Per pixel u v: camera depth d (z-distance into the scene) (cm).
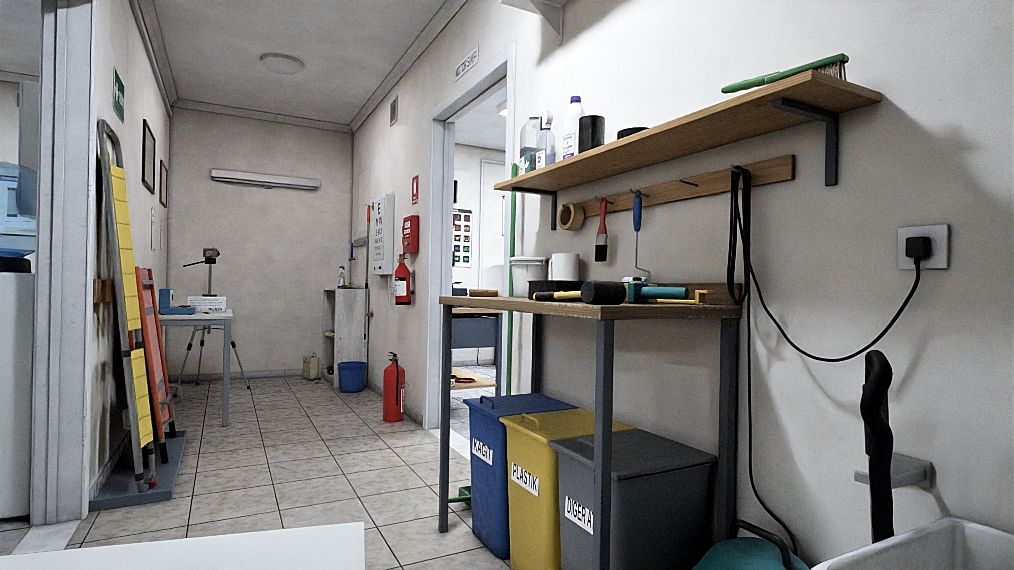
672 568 137.5
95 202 225.0
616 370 185.6
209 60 413.5
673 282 162.7
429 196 356.6
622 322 183.2
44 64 206.4
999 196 94.4
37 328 206.0
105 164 223.2
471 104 323.7
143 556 53.0
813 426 123.4
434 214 357.4
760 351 135.9
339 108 520.1
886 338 110.1
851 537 115.5
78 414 212.1
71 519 211.3
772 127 130.1
